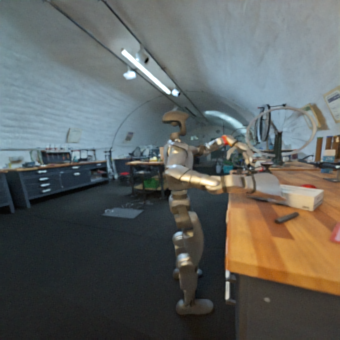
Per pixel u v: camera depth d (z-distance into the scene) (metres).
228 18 1.482
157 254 1.328
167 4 1.579
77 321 0.817
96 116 4.087
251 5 1.230
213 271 1.118
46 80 2.612
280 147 1.636
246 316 0.374
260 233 0.352
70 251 1.419
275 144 1.736
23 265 1.261
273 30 1.326
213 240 1.497
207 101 4.943
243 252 0.291
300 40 1.227
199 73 3.032
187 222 0.717
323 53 1.141
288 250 0.291
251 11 1.279
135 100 4.364
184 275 0.780
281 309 0.341
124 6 1.710
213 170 6.389
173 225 1.831
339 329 0.309
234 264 0.272
